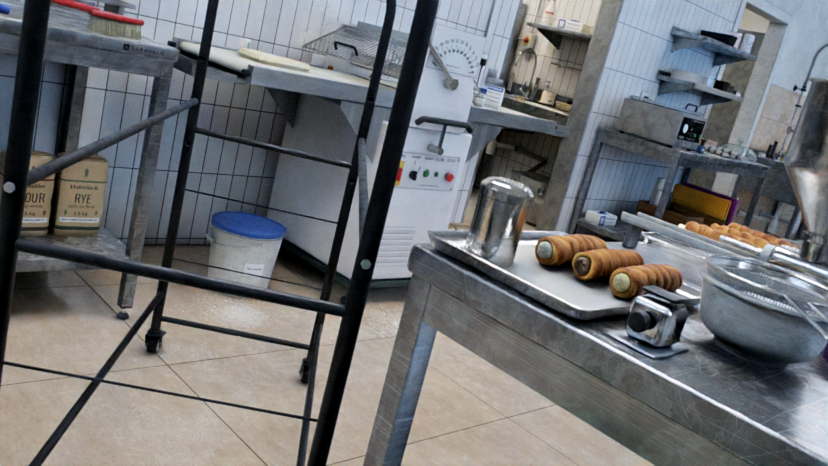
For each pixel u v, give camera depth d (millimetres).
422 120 3012
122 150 3076
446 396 2590
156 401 2106
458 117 3221
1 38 2020
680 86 5559
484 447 2316
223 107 3315
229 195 3485
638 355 802
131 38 2302
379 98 2960
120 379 2171
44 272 2749
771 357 854
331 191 3241
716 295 878
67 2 2153
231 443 2001
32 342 2248
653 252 1316
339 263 3200
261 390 2312
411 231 3285
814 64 7472
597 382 827
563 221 5412
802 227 8699
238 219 3027
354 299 1087
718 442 726
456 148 3300
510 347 911
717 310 878
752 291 841
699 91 6104
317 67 3378
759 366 870
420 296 1015
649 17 5278
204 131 2186
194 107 2161
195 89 2149
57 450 1794
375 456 1075
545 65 6399
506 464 2251
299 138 3403
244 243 2891
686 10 5569
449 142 3257
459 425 2412
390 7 2134
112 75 2949
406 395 1046
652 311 817
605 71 5142
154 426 1988
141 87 3041
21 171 1009
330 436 1142
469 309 956
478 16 4167
